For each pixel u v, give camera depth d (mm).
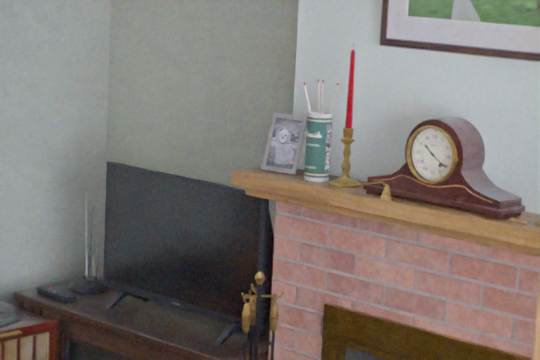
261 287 3896
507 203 3388
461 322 3632
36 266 4999
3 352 4373
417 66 3691
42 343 4495
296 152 3885
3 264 4886
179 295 4385
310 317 3997
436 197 3487
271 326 3898
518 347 3517
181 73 4850
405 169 3550
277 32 4522
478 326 3596
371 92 3806
